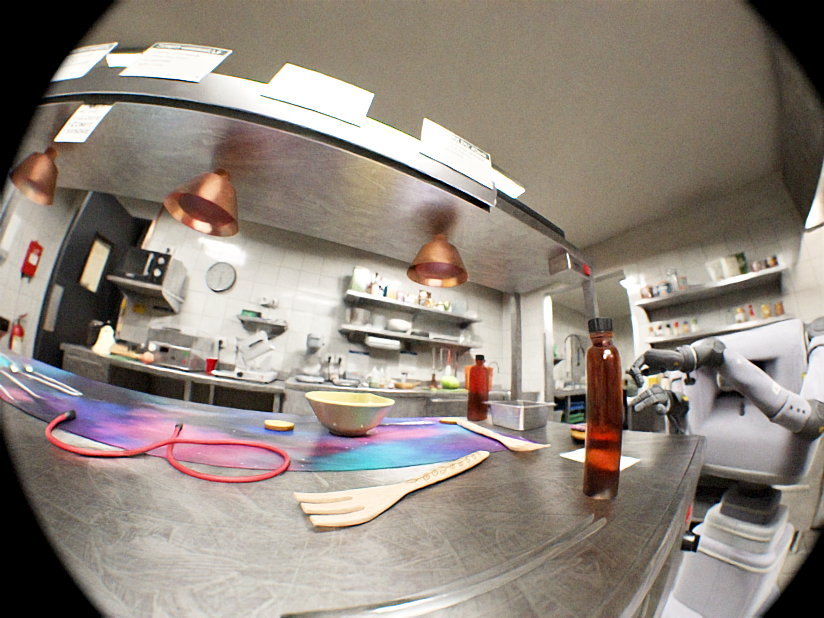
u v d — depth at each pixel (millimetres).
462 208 468
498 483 263
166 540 76
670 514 135
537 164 1475
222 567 79
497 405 623
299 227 549
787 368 269
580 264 611
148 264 1175
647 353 448
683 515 149
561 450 388
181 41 512
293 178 387
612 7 471
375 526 163
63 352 680
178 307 1546
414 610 79
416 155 347
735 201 1102
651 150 1123
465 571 116
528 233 529
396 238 595
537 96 1005
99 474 88
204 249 1748
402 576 110
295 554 112
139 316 1360
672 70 619
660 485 194
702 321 1345
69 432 102
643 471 243
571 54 744
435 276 576
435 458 351
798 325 272
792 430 184
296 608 70
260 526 130
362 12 643
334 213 497
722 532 336
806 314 636
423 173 372
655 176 1308
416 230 556
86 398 194
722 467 408
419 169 352
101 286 1044
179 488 134
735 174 984
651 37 521
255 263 1986
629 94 841
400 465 311
